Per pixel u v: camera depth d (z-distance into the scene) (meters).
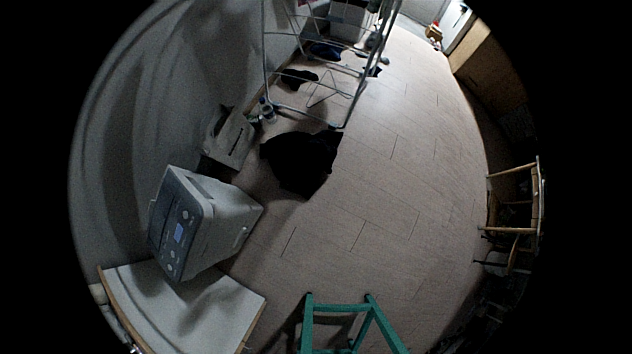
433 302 0.657
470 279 0.637
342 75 0.860
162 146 0.388
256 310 0.575
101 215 0.137
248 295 0.664
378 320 0.459
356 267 0.733
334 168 0.793
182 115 0.419
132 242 0.304
